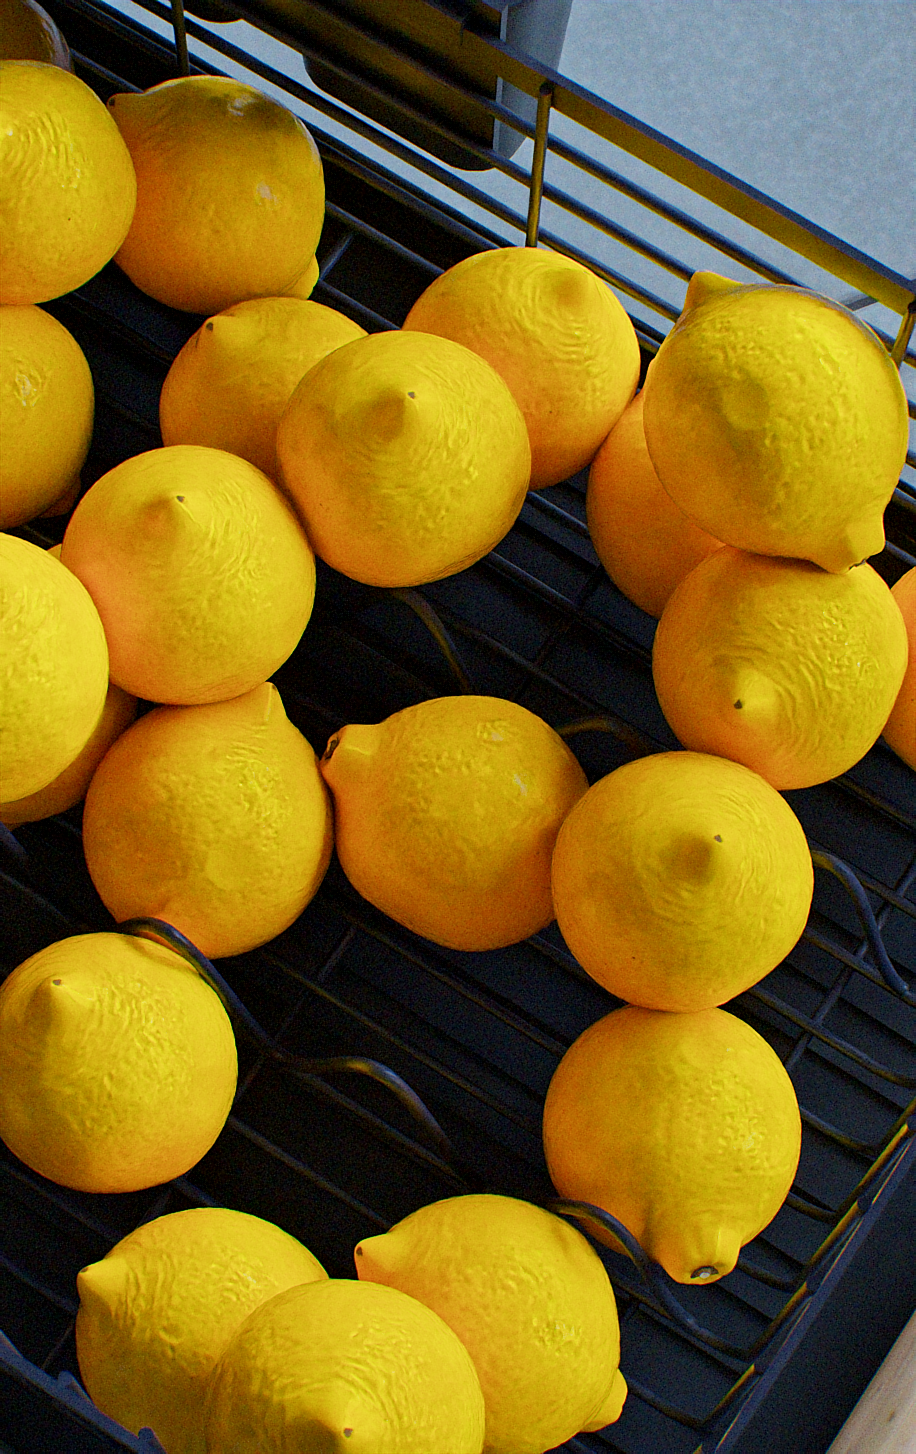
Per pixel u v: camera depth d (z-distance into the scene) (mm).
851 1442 575
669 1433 774
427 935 765
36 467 785
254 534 726
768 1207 730
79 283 785
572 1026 805
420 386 725
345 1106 778
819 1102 802
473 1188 767
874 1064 783
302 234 812
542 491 854
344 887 815
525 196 887
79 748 717
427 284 874
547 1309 706
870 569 750
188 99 801
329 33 782
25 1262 784
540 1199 738
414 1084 799
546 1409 708
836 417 706
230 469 734
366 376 731
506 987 808
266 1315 672
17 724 694
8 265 765
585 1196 729
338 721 809
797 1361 780
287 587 732
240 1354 666
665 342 729
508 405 742
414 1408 654
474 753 745
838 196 889
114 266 871
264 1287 708
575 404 777
